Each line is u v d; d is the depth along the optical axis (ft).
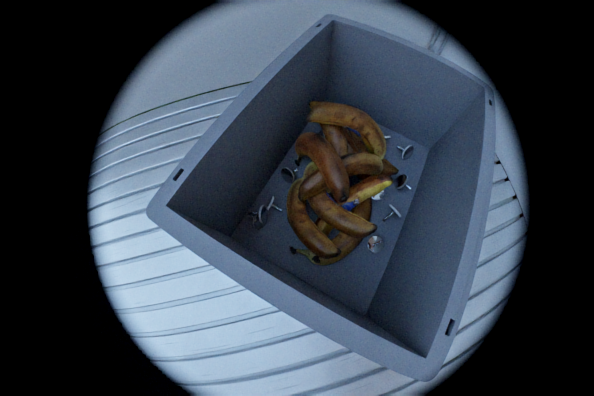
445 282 0.535
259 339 0.961
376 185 0.962
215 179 0.729
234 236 1.095
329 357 0.957
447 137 1.065
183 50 1.137
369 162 0.972
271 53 1.374
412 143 1.326
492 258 1.141
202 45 1.158
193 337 0.949
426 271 0.664
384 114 1.277
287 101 0.942
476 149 0.693
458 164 0.797
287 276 0.746
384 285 0.951
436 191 0.902
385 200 1.182
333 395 0.874
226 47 1.230
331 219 0.917
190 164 0.602
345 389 0.884
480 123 0.731
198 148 0.622
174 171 0.594
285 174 1.170
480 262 1.140
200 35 1.088
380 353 0.443
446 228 0.673
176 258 1.083
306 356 0.939
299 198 0.965
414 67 0.915
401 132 1.329
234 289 1.076
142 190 1.245
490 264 1.097
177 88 1.386
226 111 0.674
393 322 0.690
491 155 0.642
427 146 1.306
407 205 1.175
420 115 1.137
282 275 0.669
